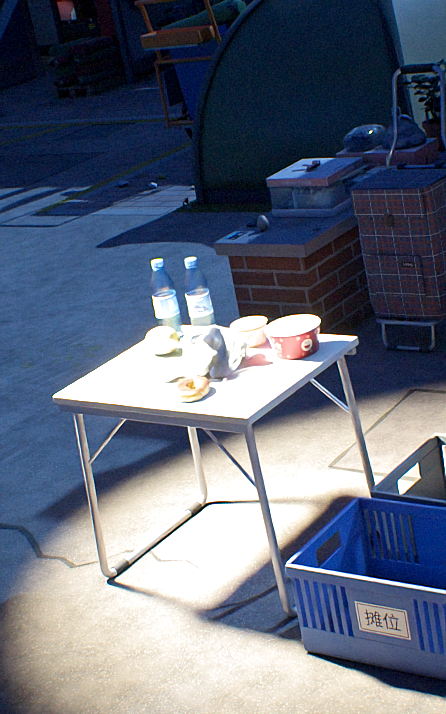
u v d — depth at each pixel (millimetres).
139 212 7562
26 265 6971
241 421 3182
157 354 3680
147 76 12233
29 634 3550
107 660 3364
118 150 9322
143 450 4518
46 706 3227
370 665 3138
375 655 3109
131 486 4275
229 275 6163
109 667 3333
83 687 3273
